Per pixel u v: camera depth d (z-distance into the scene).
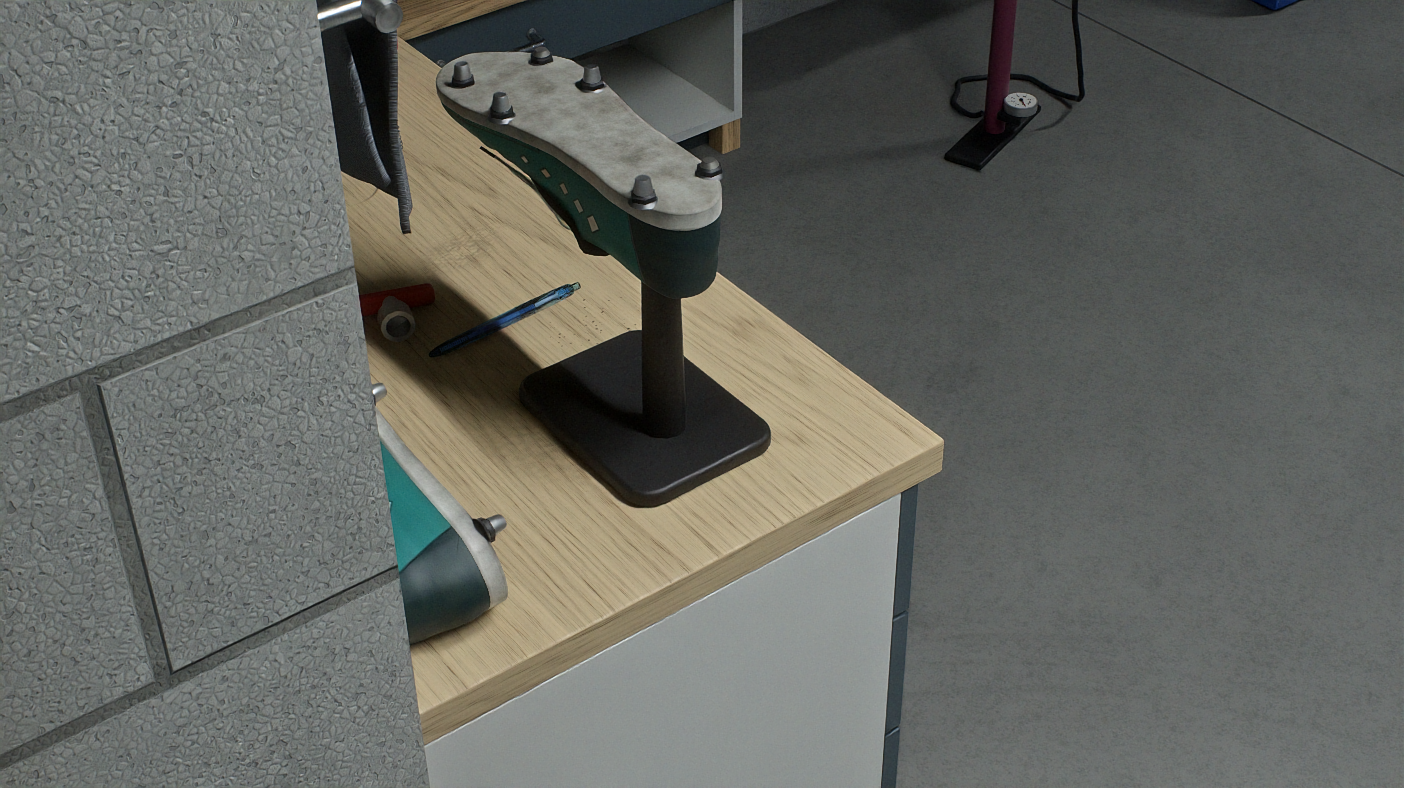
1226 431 2.745
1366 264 3.068
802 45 3.666
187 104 0.854
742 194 3.254
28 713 0.969
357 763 1.139
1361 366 2.860
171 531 0.968
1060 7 3.775
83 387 0.894
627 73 3.428
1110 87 3.525
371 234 1.624
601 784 1.353
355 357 0.985
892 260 3.094
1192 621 2.448
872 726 1.540
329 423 0.996
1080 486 2.655
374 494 1.040
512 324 1.520
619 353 1.465
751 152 3.361
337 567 1.050
